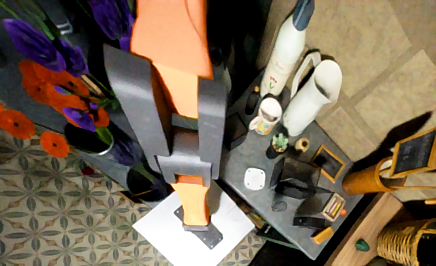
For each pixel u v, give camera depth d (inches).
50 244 46.99
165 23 5.26
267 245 55.31
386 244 26.71
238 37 27.21
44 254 46.78
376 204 28.72
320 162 27.51
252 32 22.90
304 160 27.23
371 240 28.46
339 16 19.03
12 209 45.76
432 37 17.01
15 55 39.53
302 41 18.83
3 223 45.49
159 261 52.24
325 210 27.04
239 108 24.93
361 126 24.91
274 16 22.50
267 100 22.37
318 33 20.74
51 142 25.43
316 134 27.69
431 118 20.42
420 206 29.44
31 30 15.63
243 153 25.03
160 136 6.47
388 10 17.26
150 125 6.06
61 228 47.41
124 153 32.33
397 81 19.67
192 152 7.69
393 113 21.74
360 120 24.41
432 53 17.52
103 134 35.28
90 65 24.64
